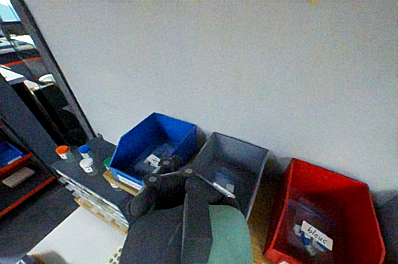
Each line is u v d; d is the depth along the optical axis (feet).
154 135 1.270
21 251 3.988
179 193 0.540
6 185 4.731
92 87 1.436
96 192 1.433
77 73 1.413
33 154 4.329
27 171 5.004
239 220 0.381
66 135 7.160
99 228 1.909
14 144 4.574
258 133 0.953
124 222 1.669
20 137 4.005
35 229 4.360
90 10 0.975
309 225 0.797
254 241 0.801
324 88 0.682
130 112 1.400
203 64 0.857
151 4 0.796
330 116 0.733
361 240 0.695
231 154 1.092
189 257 0.276
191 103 1.045
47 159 4.637
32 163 5.331
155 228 0.346
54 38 1.276
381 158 0.740
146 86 1.135
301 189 1.001
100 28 1.020
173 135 1.250
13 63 7.142
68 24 1.122
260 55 0.716
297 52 0.652
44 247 1.748
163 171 0.625
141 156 1.163
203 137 1.178
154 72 1.032
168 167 0.656
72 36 1.173
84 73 1.368
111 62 1.151
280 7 0.598
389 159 0.728
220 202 0.439
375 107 0.644
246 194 0.975
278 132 0.892
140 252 0.322
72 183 1.823
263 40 0.679
